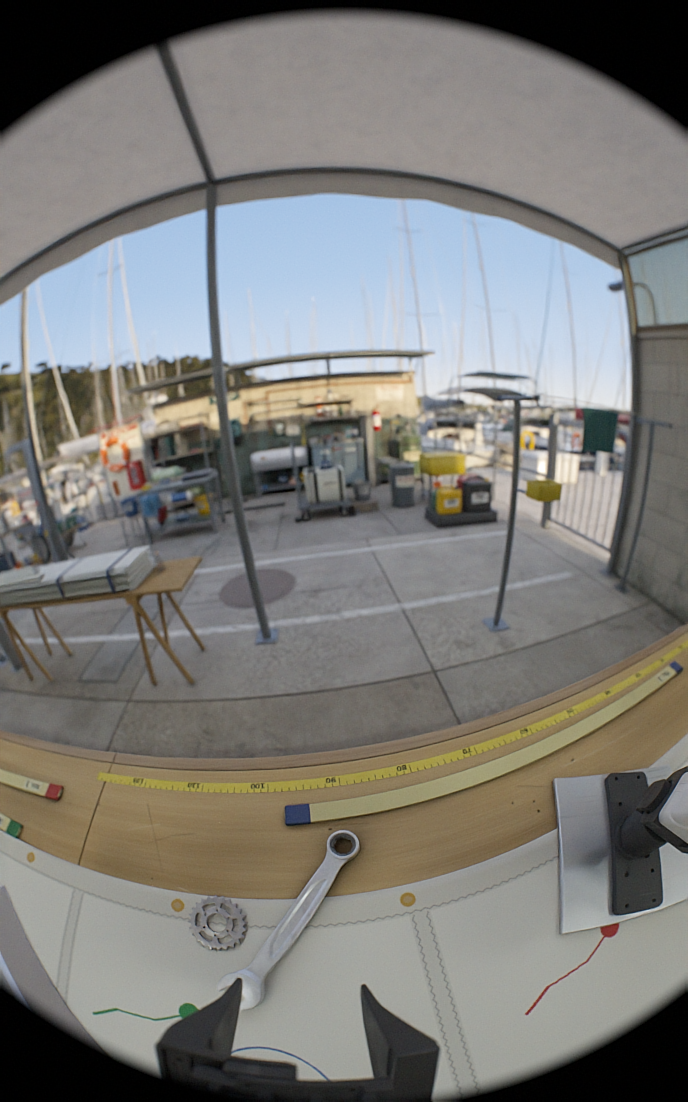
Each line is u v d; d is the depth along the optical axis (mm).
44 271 801
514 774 333
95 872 191
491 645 1688
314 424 5673
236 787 355
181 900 194
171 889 204
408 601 2206
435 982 113
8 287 743
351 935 175
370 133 583
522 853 230
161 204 827
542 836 241
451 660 1627
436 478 4881
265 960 139
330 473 3864
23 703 1251
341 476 3890
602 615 1736
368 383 5466
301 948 160
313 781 367
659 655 441
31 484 2574
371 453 5325
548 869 200
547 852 220
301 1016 83
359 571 2686
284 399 5291
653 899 95
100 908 148
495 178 802
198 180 762
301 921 186
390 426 5862
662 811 124
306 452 5392
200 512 4133
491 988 91
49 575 1275
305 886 225
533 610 1926
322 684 1562
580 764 313
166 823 288
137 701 1436
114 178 498
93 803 287
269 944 157
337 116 467
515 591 2167
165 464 5530
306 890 220
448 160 733
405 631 1905
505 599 2091
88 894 158
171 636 1988
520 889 189
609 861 171
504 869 218
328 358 4768
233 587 2590
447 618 1978
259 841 283
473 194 981
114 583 1289
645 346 1315
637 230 742
